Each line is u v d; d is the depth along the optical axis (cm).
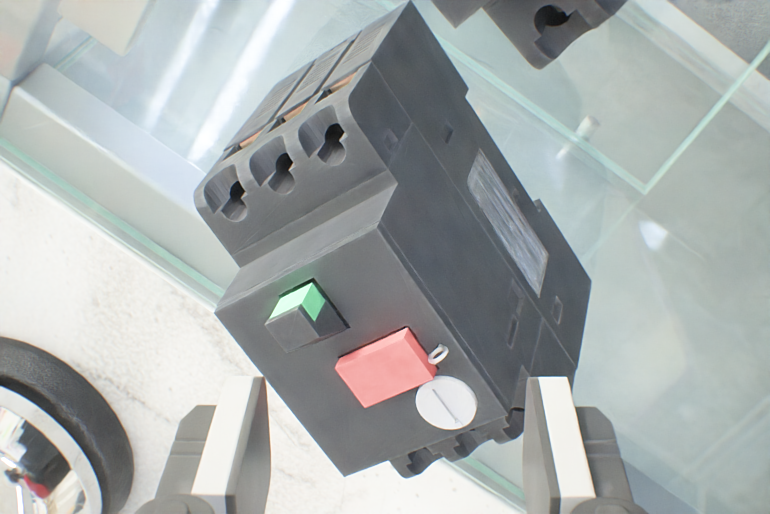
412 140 23.7
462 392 22.4
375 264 21.5
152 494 38.9
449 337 21.9
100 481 37.0
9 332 36.5
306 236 23.4
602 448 17.5
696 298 50.6
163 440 37.2
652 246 51.6
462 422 22.9
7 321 36.3
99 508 36.9
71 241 33.6
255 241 24.1
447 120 25.6
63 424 36.0
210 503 15.9
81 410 36.0
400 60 24.7
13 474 34.0
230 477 16.3
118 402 36.8
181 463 17.3
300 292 22.0
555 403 18.0
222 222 24.1
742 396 47.0
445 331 21.9
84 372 36.5
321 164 22.6
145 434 37.3
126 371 35.9
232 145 25.6
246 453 17.0
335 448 24.4
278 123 24.8
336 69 25.0
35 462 34.4
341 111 22.0
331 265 21.8
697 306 50.1
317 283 22.2
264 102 27.5
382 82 23.6
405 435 23.6
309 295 21.8
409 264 21.5
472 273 23.6
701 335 48.5
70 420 35.8
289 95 26.3
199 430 18.1
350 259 21.6
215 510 16.0
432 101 25.3
